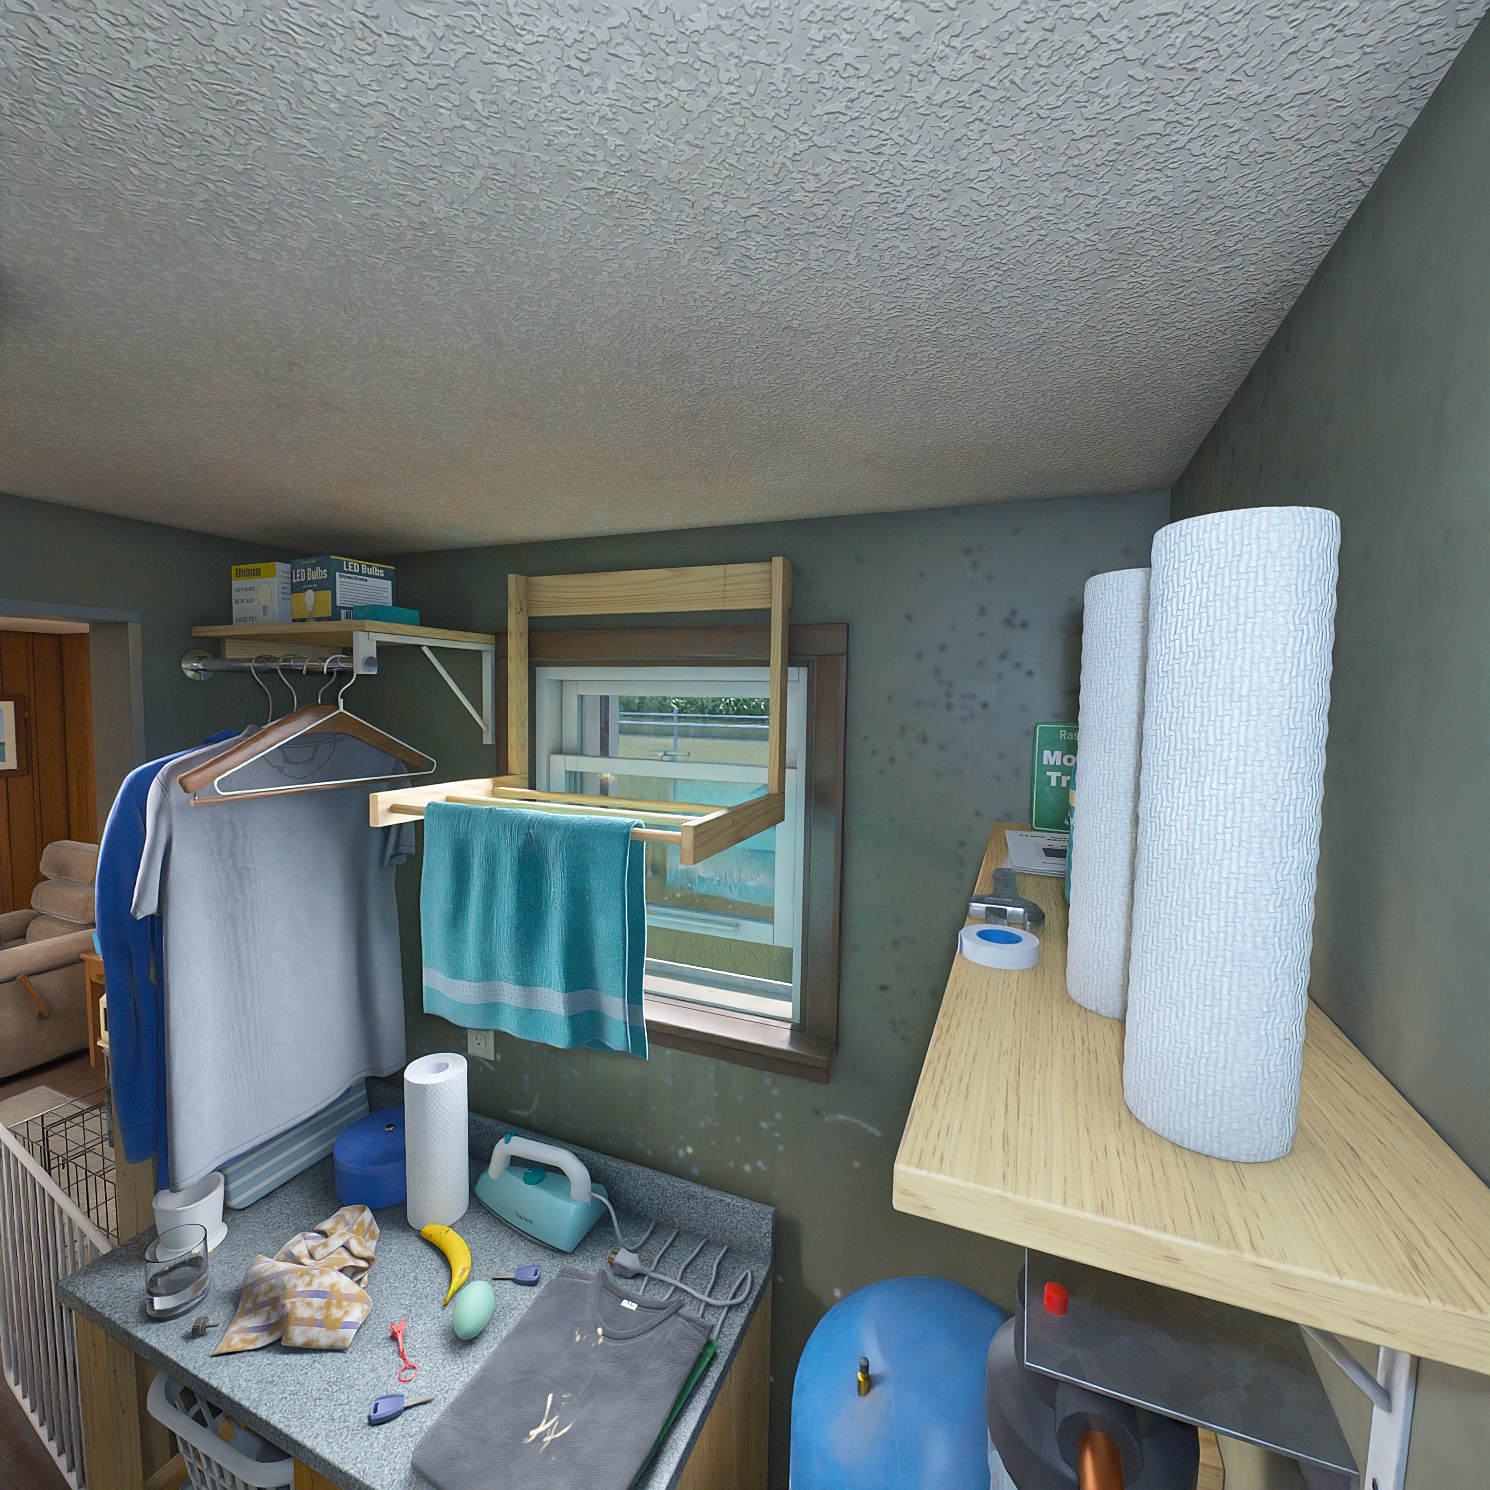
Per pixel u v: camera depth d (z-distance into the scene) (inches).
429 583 57.19
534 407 27.91
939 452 32.25
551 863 37.51
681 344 22.69
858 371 24.37
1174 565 10.76
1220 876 10.31
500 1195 50.30
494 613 54.76
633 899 36.77
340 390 26.50
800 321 21.16
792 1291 47.97
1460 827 11.15
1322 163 14.41
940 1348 33.91
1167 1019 10.90
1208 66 12.26
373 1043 54.36
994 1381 17.21
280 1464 39.42
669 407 27.72
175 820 40.82
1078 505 38.69
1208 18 11.37
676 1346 39.00
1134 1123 11.44
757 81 12.82
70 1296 42.94
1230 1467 20.26
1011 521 40.06
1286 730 9.92
